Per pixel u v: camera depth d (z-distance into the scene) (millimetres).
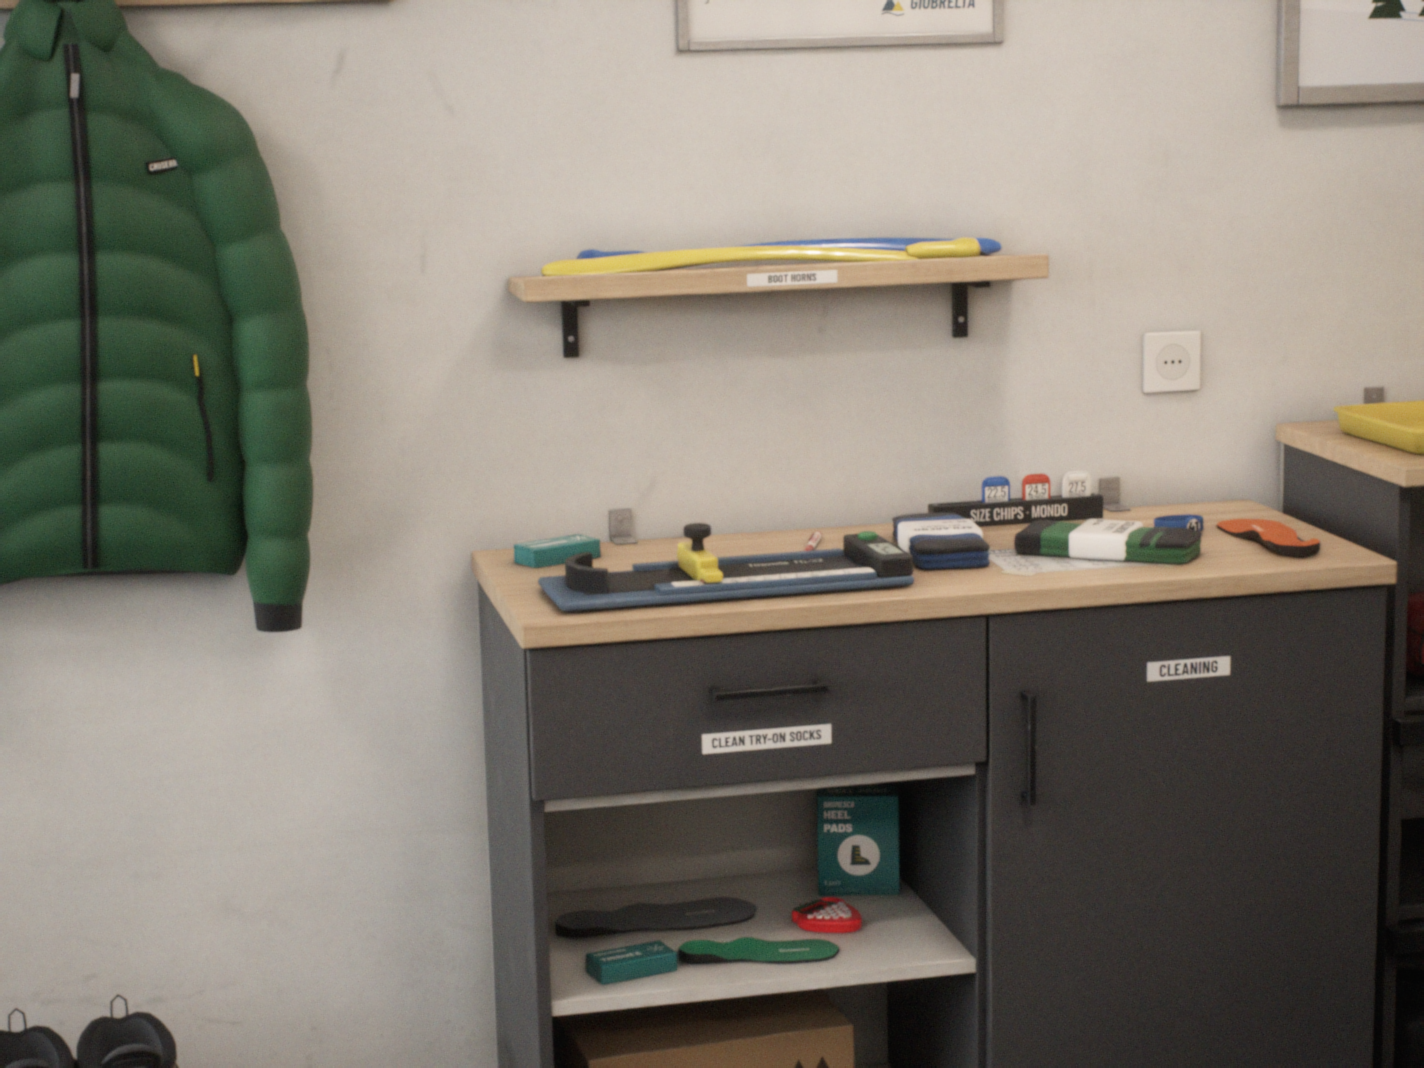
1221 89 3638
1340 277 3729
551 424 3522
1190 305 3688
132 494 3303
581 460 3541
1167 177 3645
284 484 3328
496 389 3497
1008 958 3310
